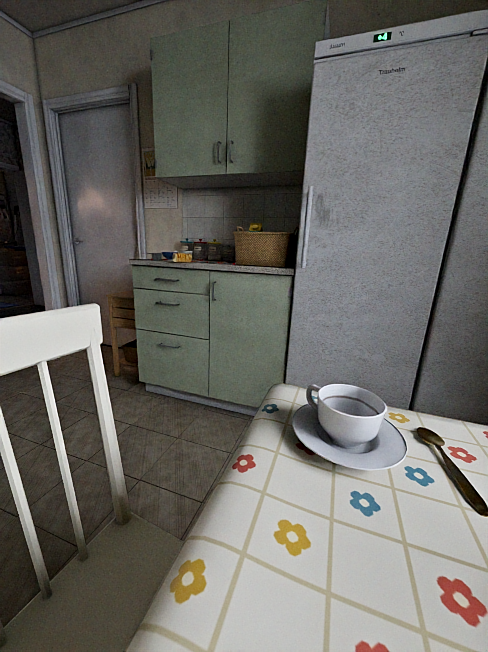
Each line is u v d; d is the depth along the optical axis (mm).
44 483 1157
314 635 173
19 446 1360
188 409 1732
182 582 194
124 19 1906
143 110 2014
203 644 164
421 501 273
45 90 2244
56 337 421
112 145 2226
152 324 1702
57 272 2599
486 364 1153
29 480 1169
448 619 184
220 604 183
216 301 1520
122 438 1448
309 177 1206
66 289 2670
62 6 1901
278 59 1385
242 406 1701
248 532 230
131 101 2016
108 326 2701
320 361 1385
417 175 1080
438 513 260
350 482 292
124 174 2252
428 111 1024
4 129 3727
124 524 536
